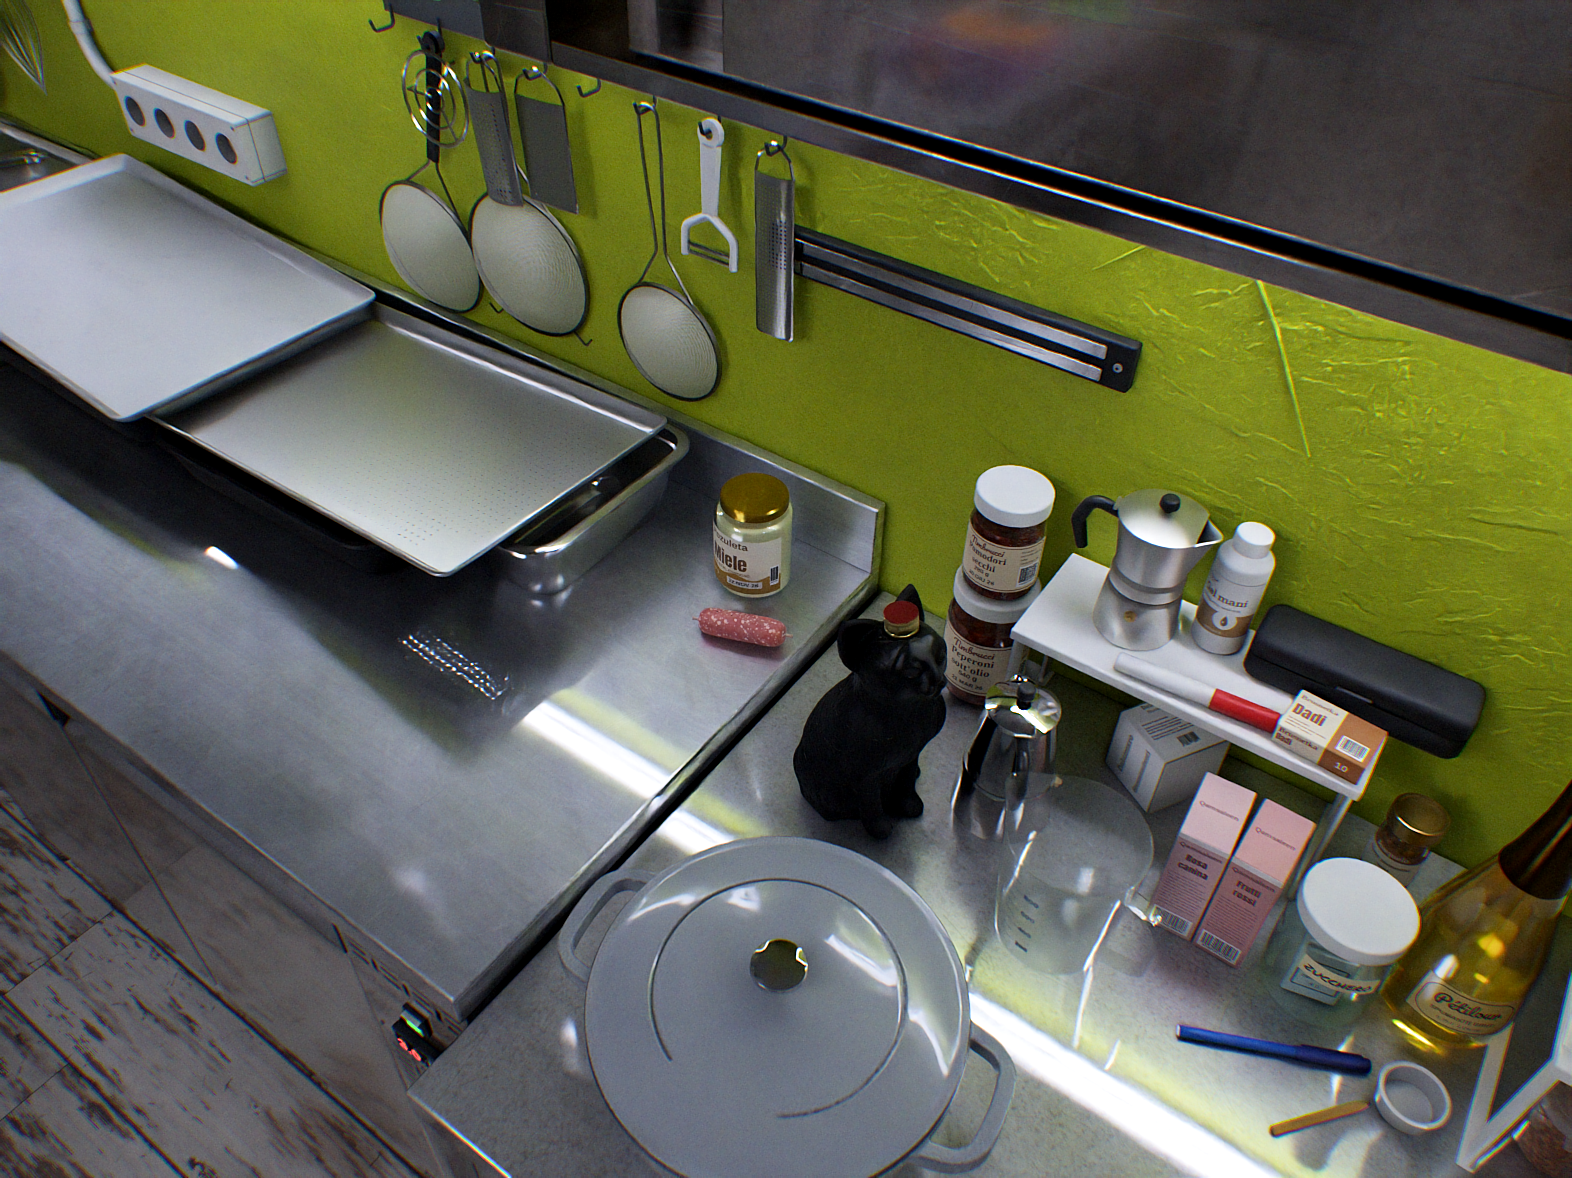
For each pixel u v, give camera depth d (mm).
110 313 1476
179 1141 1674
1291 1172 883
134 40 1615
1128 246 944
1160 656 1044
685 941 901
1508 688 965
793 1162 793
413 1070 1211
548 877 1017
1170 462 1032
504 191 1318
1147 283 952
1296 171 462
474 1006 963
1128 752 1119
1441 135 427
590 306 1368
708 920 914
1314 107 446
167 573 1286
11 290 1494
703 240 1208
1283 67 445
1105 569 1126
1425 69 419
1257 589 990
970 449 1155
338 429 1338
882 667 945
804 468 1296
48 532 1331
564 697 1167
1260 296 903
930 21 516
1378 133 438
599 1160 879
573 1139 890
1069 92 497
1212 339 946
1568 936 1033
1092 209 515
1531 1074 942
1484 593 932
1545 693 948
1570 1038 788
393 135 1404
